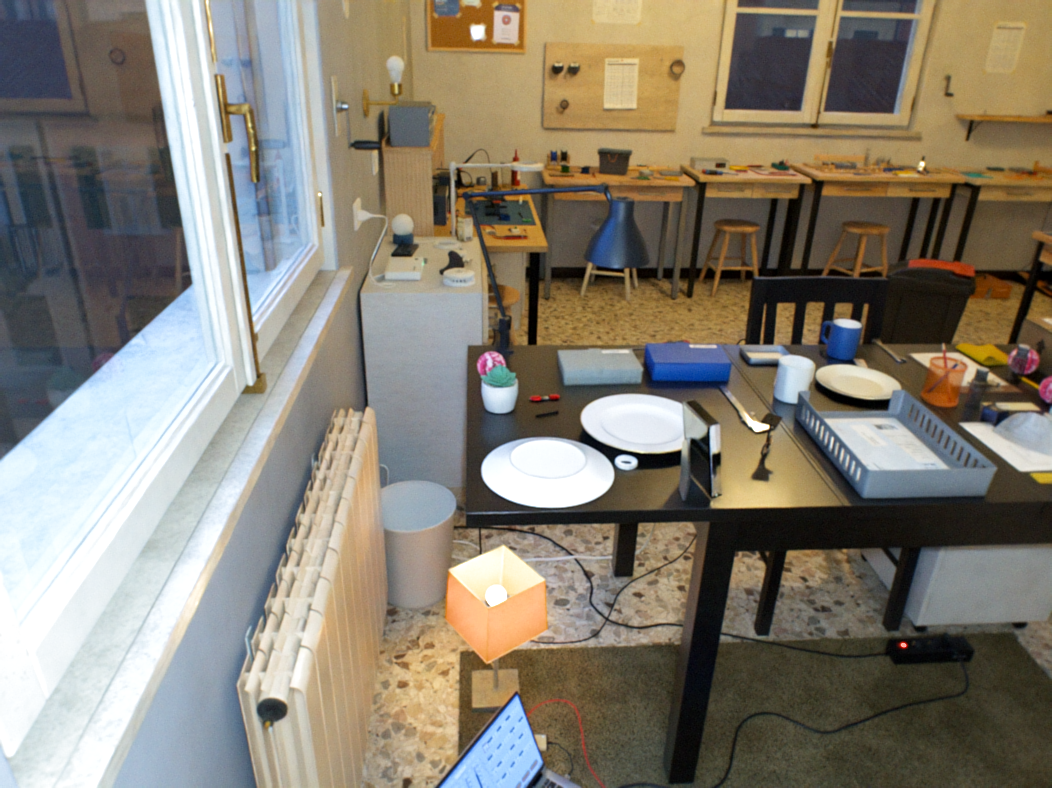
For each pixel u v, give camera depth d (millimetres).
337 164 2052
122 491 883
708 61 4742
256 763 1143
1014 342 3844
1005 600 2113
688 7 4601
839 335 2014
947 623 2136
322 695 1186
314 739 1123
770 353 2061
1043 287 5228
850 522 1425
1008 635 2168
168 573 908
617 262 1754
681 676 1600
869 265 5163
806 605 2288
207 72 1095
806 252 4857
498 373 1680
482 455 1536
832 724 1875
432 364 2482
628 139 4917
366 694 1662
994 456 1580
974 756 1794
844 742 1828
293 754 1152
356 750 1515
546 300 4832
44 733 698
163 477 958
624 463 1521
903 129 5073
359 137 2454
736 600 2302
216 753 1060
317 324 1680
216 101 1130
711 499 1410
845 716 1897
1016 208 5285
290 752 1150
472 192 1917
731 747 1810
